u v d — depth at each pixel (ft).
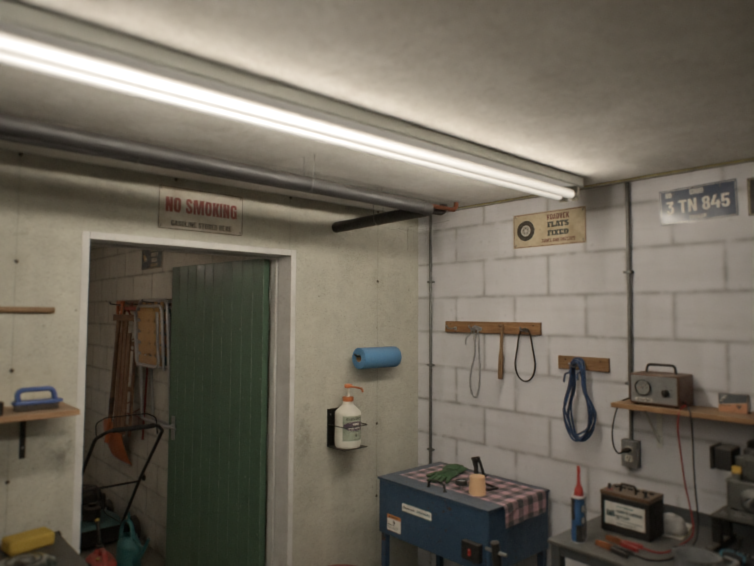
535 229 10.008
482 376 10.723
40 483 7.383
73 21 4.037
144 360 13.853
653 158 7.489
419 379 11.899
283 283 10.154
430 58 4.602
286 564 9.740
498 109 5.736
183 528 11.770
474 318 10.914
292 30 4.160
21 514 7.234
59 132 5.433
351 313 10.832
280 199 9.898
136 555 12.957
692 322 8.088
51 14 3.947
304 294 10.152
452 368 11.262
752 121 6.046
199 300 11.747
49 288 7.531
